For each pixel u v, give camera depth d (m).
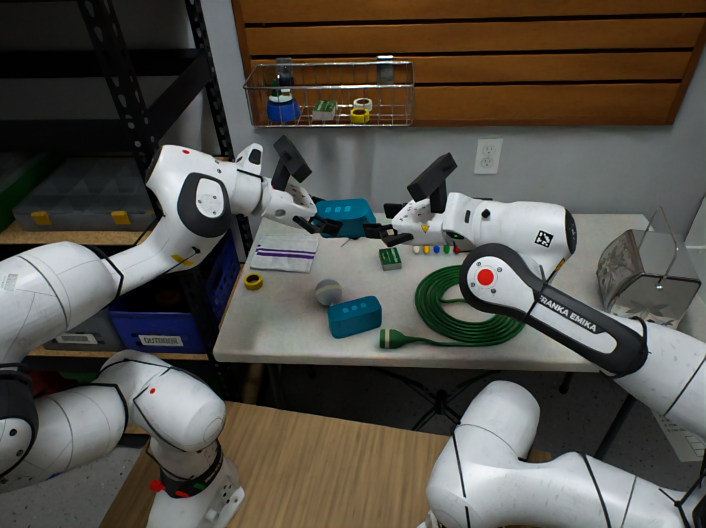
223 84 1.316
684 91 1.230
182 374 0.830
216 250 1.645
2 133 0.943
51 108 1.393
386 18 1.166
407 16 1.161
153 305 1.553
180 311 1.528
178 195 0.748
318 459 1.095
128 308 1.411
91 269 0.602
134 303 1.443
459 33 1.178
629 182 1.429
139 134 0.923
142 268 0.770
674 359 0.595
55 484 1.646
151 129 0.947
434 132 1.367
